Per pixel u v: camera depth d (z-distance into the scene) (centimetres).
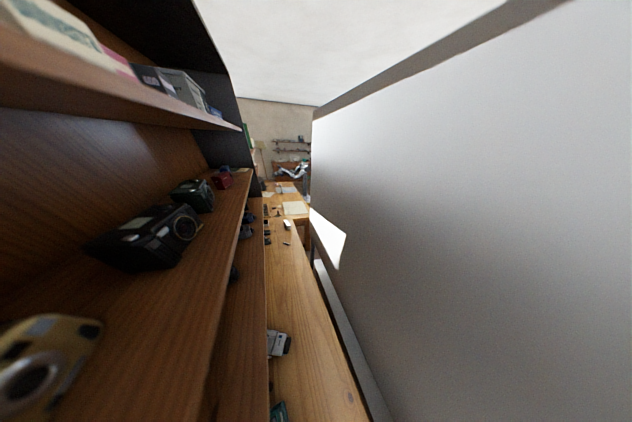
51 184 20.8
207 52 42.2
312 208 89.3
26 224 18.1
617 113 8.3
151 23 31.9
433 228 19.7
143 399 10.1
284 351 41.8
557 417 12.3
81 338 11.7
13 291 16.3
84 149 25.5
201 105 39.6
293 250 87.4
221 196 44.3
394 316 30.9
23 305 15.1
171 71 31.1
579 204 9.8
